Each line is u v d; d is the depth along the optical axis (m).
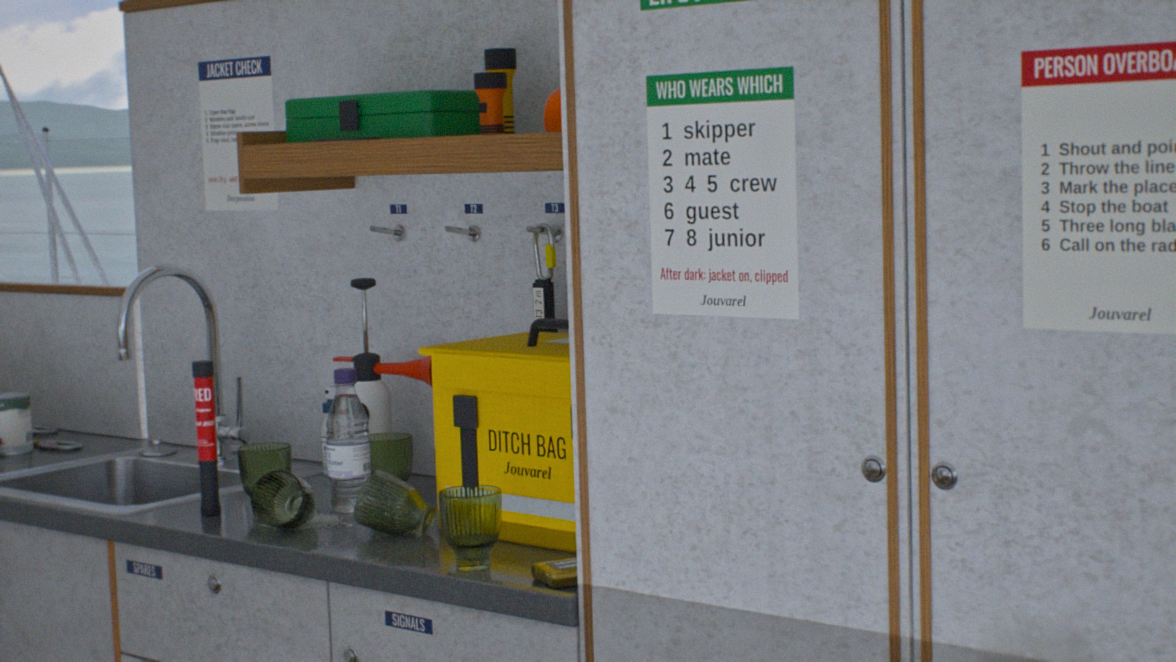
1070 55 1.619
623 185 1.961
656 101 1.920
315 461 3.131
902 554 1.784
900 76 1.732
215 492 2.675
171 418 3.375
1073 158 1.627
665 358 1.948
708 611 1.946
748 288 1.869
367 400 2.860
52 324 3.592
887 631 1.804
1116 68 1.593
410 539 2.467
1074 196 1.630
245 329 3.211
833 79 1.779
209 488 2.669
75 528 2.672
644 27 1.921
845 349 1.802
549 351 2.389
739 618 1.920
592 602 2.051
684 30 1.888
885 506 1.790
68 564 2.715
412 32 2.872
